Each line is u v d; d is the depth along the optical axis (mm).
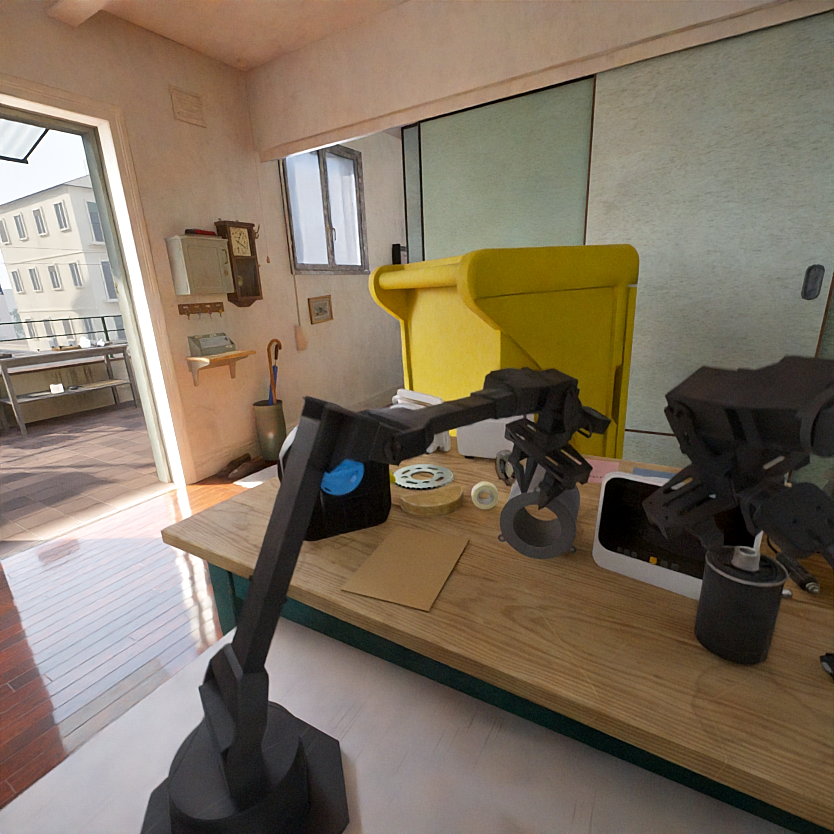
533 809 471
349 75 2706
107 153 2523
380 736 555
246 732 401
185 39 2676
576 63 2138
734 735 464
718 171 2001
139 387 2989
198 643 1669
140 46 2542
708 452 396
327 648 697
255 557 821
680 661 557
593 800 476
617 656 568
